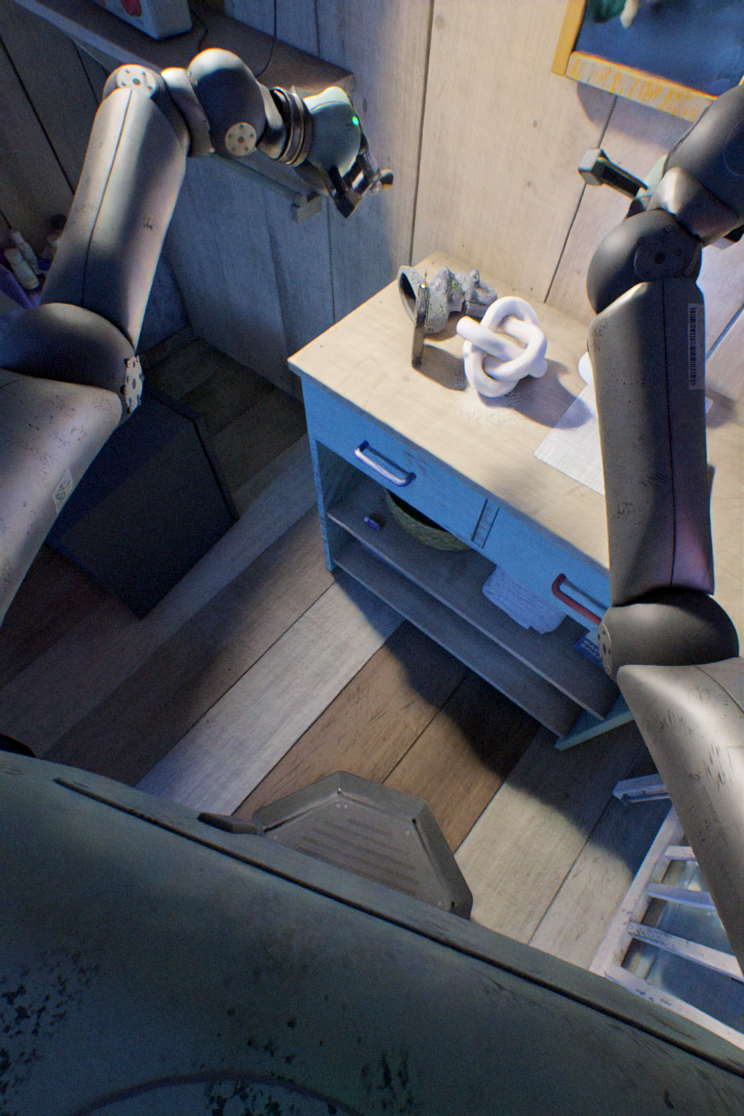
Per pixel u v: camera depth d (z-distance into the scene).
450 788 1.401
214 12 1.085
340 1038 0.089
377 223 1.186
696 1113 0.092
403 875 1.081
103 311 0.413
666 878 0.985
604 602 0.847
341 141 0.565
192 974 0.092
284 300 1.617
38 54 1.324
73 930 0.094
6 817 0.108
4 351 0.372
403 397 0.915
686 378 0.351
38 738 1.434
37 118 1.404
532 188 0.918
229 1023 0.088
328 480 1.297
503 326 0.902
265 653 1.566
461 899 1.091
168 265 1.914
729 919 0.247
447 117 0.932
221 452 1.913
